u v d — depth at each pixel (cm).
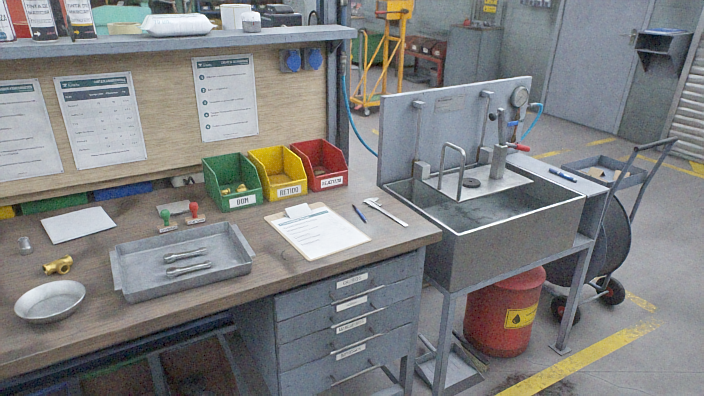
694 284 286.4
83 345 111.6
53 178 161.9
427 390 212.6
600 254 234.9
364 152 476.7
